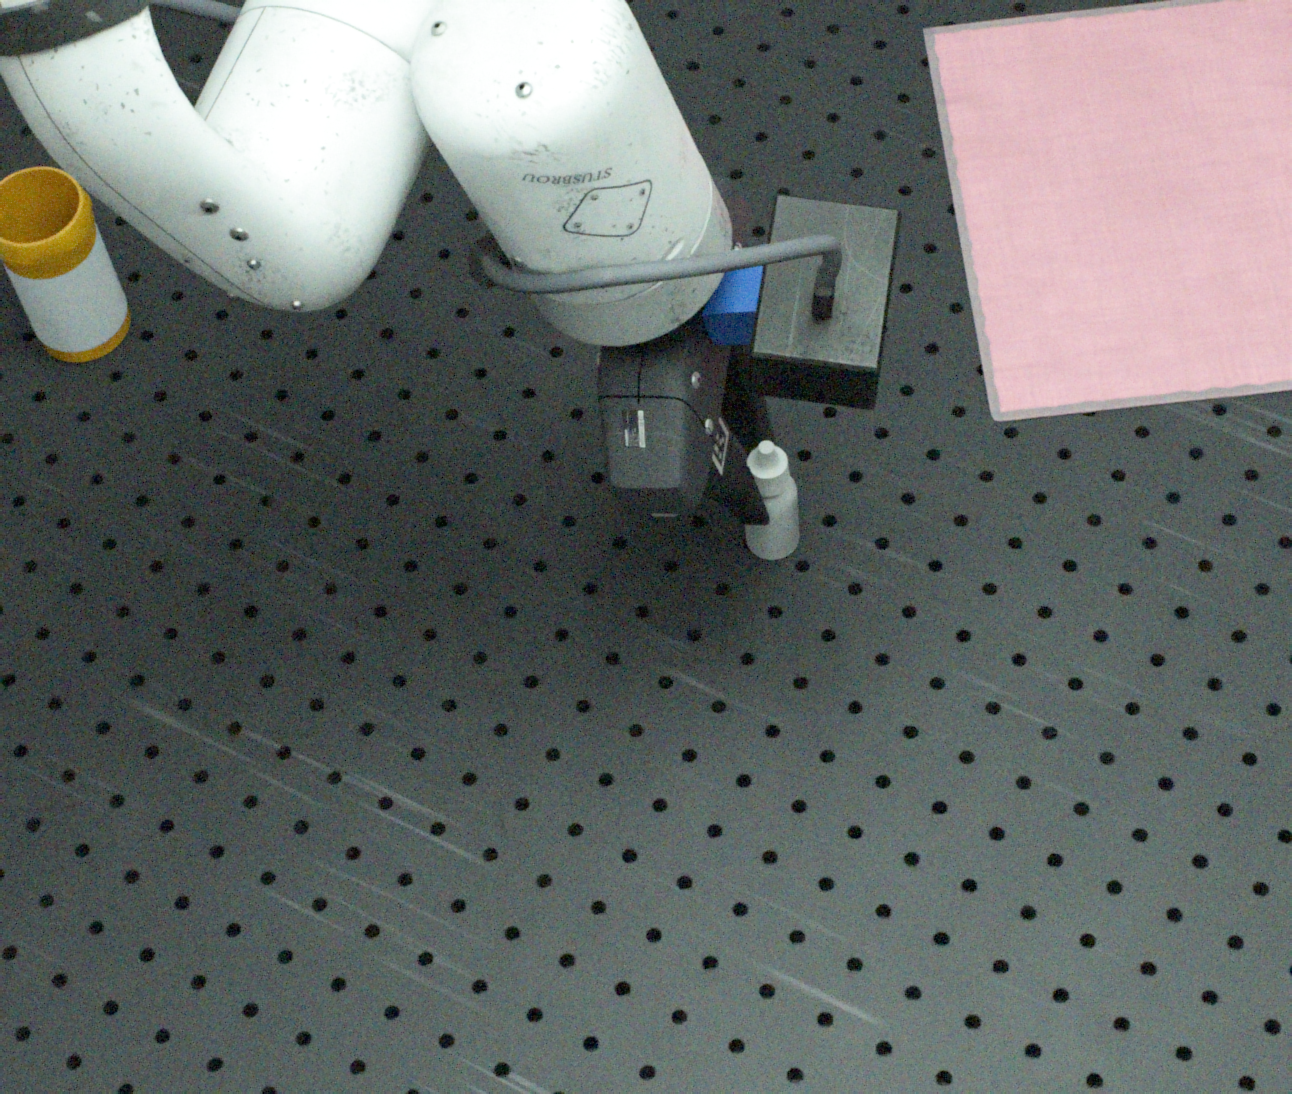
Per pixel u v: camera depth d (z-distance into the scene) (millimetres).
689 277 852
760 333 910
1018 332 1162
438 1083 1001
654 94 829
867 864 1034
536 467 1147
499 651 1099
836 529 1117
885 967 1011
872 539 1113
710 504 1129
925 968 1009
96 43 765
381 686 1095
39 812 1077
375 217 837
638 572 1114
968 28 1258
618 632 1099
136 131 780
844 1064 991
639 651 1094
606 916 1032
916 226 1200
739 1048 1009
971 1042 992
